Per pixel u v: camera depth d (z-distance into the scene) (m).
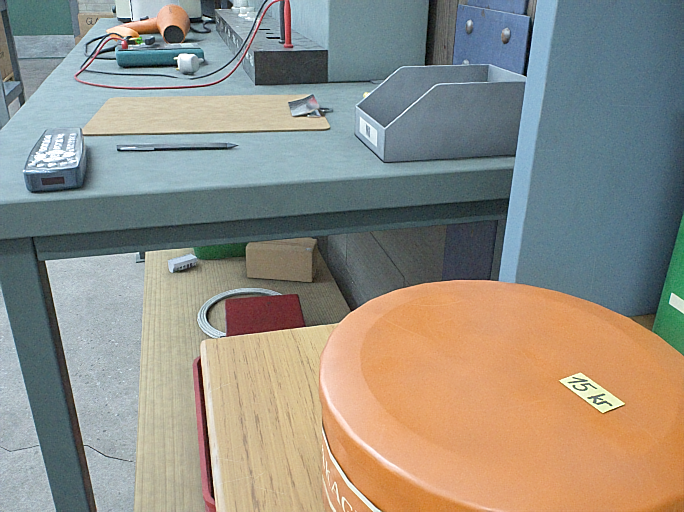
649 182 0.430
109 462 1.521
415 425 0.247
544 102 0.385
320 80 1.134
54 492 0.774
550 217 0.422
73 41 7.021
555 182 0.411
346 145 0.772
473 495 0.218
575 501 0.215
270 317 1.425
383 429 0.246
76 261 2.499
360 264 1.807
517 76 0.750
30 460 1.523
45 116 0.884
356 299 1.893
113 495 1.429
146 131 0.807
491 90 0.704
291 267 1.921
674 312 0.413
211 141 0.780
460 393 0.265
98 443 1.579
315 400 0.386
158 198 0.621
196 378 1.217
